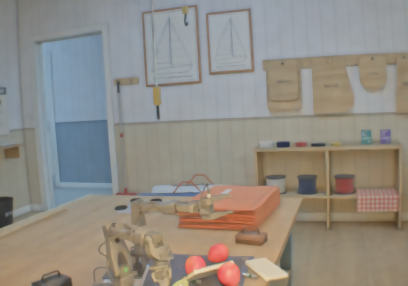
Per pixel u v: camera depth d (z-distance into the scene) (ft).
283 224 6.885
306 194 13.186
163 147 15.382
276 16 13.694
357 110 13.237
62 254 5.945
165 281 3.394
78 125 21.904
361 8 12.846
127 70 15.501
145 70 15.207
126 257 3.879
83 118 21.768
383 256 10.342
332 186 13.724
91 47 21.213
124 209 8.439
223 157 14.746
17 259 5.744
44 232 7.078
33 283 4.607
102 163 21.695
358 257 10.471
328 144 13.442
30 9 16.567
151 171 15.626
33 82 16.803
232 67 14.270
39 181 17.211
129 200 9.321
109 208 8.660
